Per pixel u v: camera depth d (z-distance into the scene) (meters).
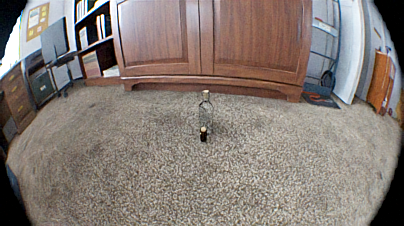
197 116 0.538
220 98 0.656
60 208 0.124
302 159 0.310
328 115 0.486
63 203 0.146
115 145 0.401
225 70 0.591
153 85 0.759
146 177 0.304
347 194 0.137
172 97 0.682
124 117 0.541
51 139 0.362
